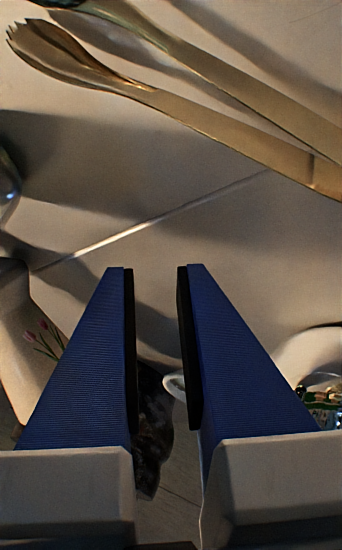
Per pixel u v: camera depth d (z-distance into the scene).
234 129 0.203
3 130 0.276
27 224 0.359
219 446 0.070
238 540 0.069
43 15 0.200
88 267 0.380
